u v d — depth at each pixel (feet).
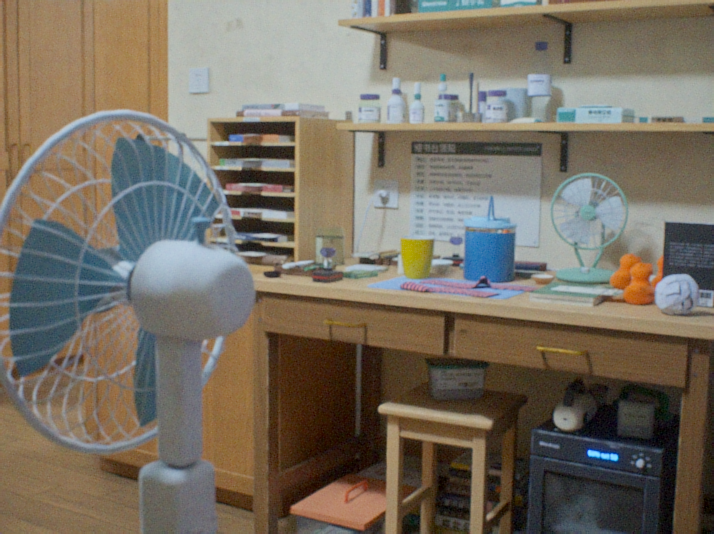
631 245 8.400
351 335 7.554
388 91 9.534
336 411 9.745
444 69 9.188
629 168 8.344
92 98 14.799
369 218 9.792
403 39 9.389
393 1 8.706
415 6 9.029
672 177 8.156
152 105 15.956
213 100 10.718
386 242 9.714
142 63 15.712
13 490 9.688
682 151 8.090
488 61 8.942
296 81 10.103
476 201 9.128
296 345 9.029
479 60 8.989
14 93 13.517
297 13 10.014
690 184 8.082
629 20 8.216
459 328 7.048
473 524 7.492
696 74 7.966
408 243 7.926
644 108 8.224
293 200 10.171
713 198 7.993
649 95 8.190
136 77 15.619
